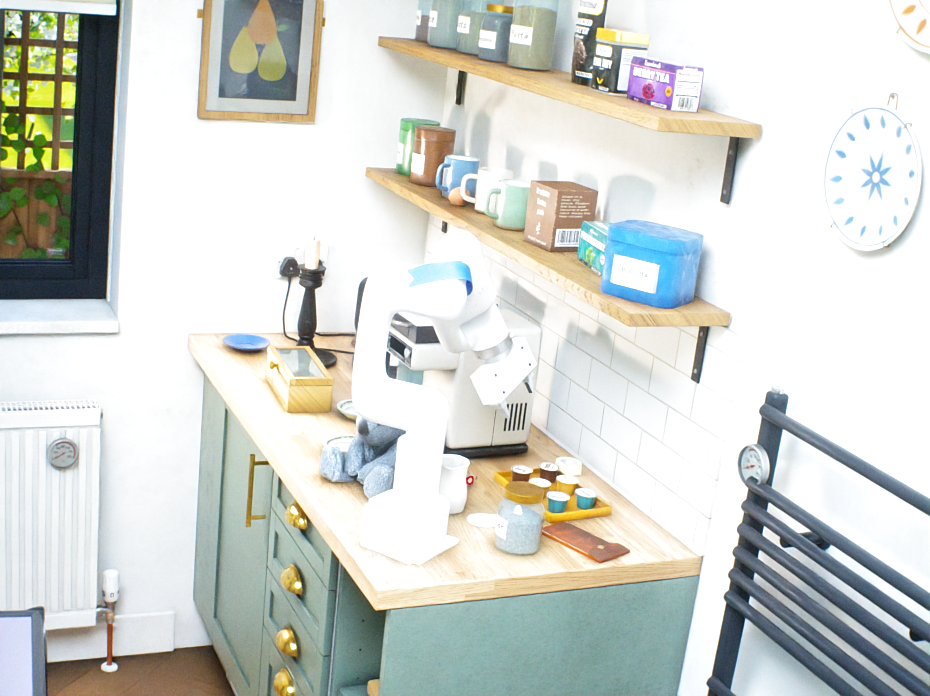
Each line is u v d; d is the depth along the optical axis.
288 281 3.403
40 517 3.239
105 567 3.465
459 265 2.202
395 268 2.219
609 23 2.687
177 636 3.616
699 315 2.286
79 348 3.258
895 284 1.950
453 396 2.683
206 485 3.413
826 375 2.098
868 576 2.012
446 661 2.245
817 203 2.110
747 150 2.276
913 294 1.915
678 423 2.473
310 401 2.896
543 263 2.519
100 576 3.467
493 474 2.681
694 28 2.412
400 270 2.214
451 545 2.326
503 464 2.741
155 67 3.126
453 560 2.279
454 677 2.263
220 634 3.306
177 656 3.585
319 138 3.350
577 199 2.614
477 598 2.230
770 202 2.221
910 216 1.885
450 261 2.203
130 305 3.280
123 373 3.326
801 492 2.160
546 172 2.949
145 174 3.195
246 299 3.402
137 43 3.091
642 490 2.591
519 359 2.491
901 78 1.925
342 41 3.297
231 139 3.257
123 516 3.443
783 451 2.202
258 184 3.321
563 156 2.876
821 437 1.963
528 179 3.029
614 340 2.679
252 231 3.353
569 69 2.844
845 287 2.053
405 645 2.200
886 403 1.972
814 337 2.124
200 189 3.264
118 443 3.376
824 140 2.090
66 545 3.290
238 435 3.125
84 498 3.273
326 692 2.585
